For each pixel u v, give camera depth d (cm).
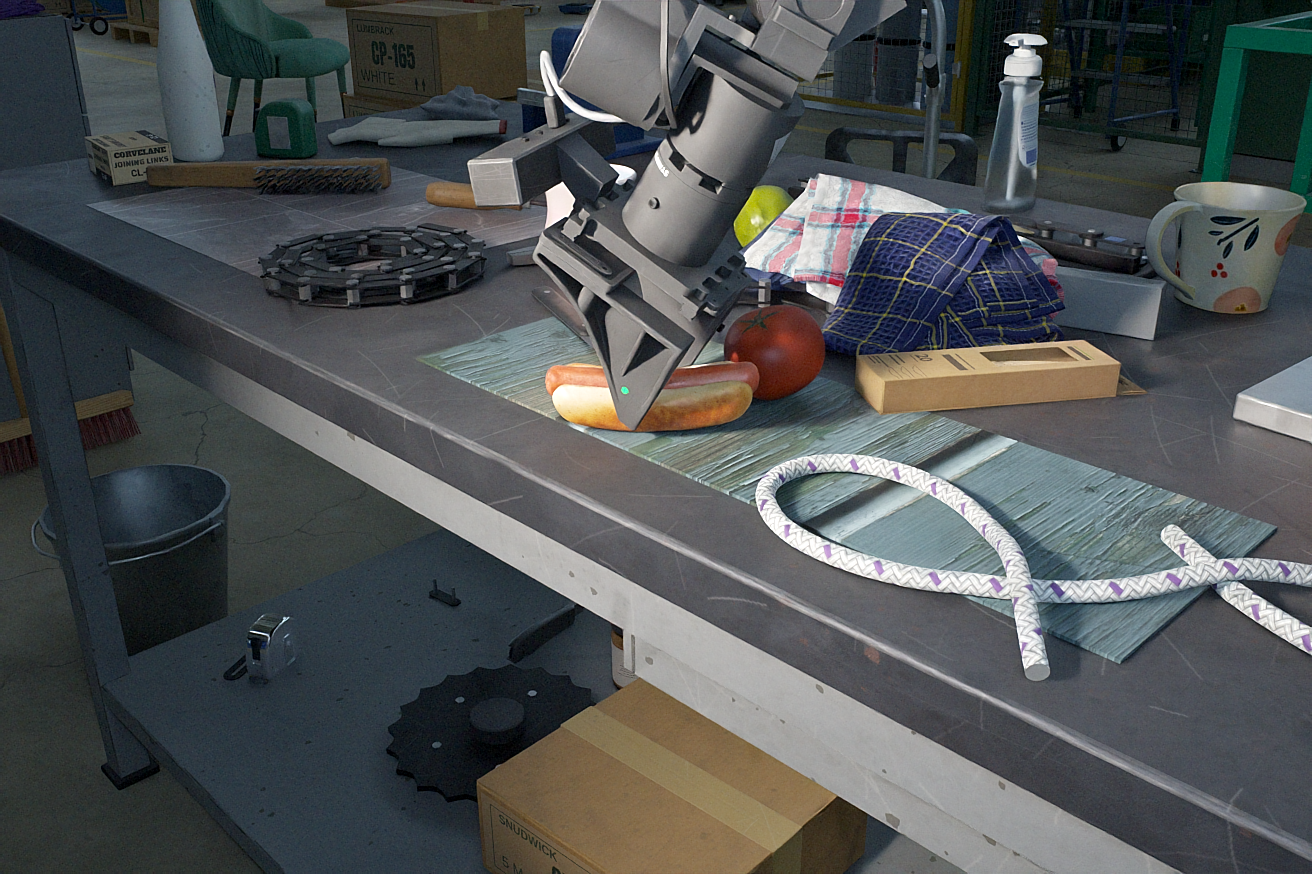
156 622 196.3
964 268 90.8
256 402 106.4
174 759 154.7
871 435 75.7
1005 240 92.9
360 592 190.4
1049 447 74.4
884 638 56.0
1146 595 57.6
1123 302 91.3
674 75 63.2
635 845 123.3
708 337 77.0
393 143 157.4
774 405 80.1
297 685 168.6
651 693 146.3
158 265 111.0
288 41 569.1
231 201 132.4
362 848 140.1
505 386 83.4
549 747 137.3
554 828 125.6
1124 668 53.7
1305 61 487.3
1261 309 97.0
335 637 179.2
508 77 444.7
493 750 152.0
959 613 57.8
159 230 121.7
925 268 89.9
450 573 195.4
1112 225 120.9
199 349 100.8
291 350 90.7
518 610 185.4
